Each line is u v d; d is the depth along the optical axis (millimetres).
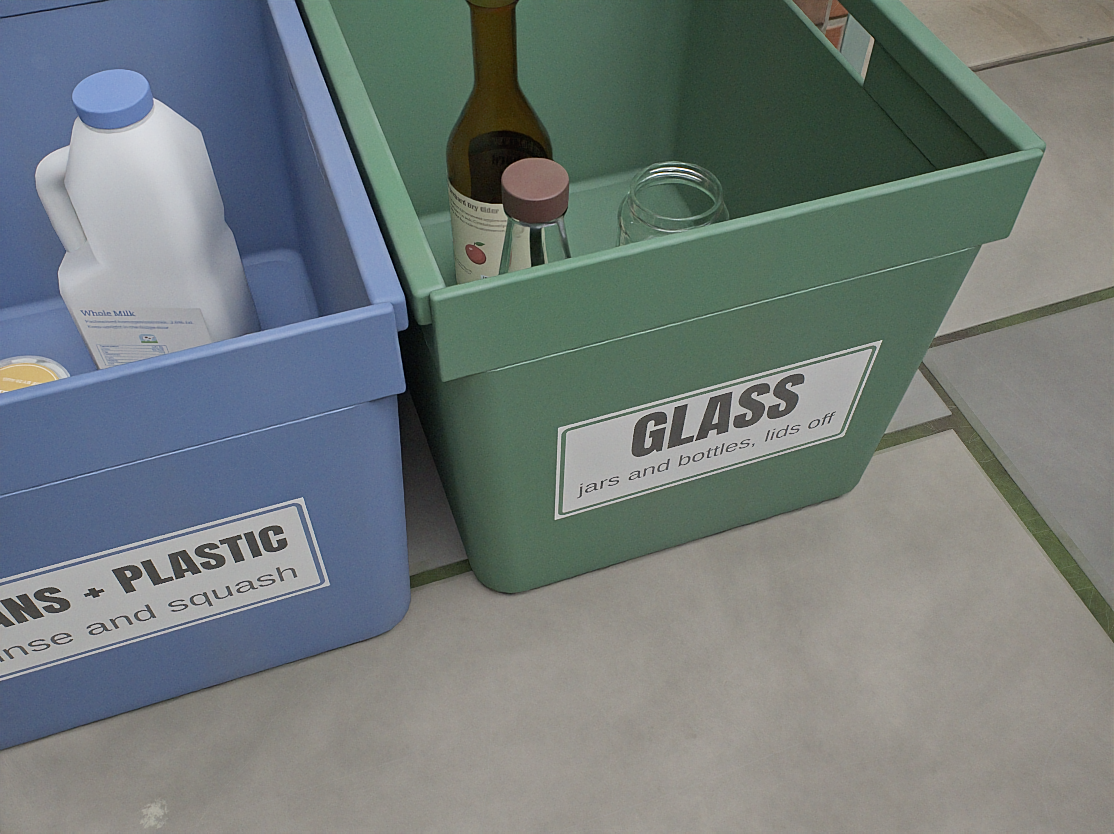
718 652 633
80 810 574
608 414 532
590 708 611
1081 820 572
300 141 634
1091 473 715
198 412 434
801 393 578
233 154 766
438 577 669
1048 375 769
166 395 422
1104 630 647
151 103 594
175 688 600
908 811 575
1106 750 596
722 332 511
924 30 555
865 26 588
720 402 558
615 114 851
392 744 597
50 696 562
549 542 614
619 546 647
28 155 718
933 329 576
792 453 629
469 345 458
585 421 530
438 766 589
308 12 566
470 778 585
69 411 411
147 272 644
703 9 772
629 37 807
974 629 643
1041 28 1051
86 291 655
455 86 787
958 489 707
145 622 537
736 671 625
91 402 412
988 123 512
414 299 438
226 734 601
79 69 690
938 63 538
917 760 592
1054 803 578
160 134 597
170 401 425
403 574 605
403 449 725
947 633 641
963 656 632
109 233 622
